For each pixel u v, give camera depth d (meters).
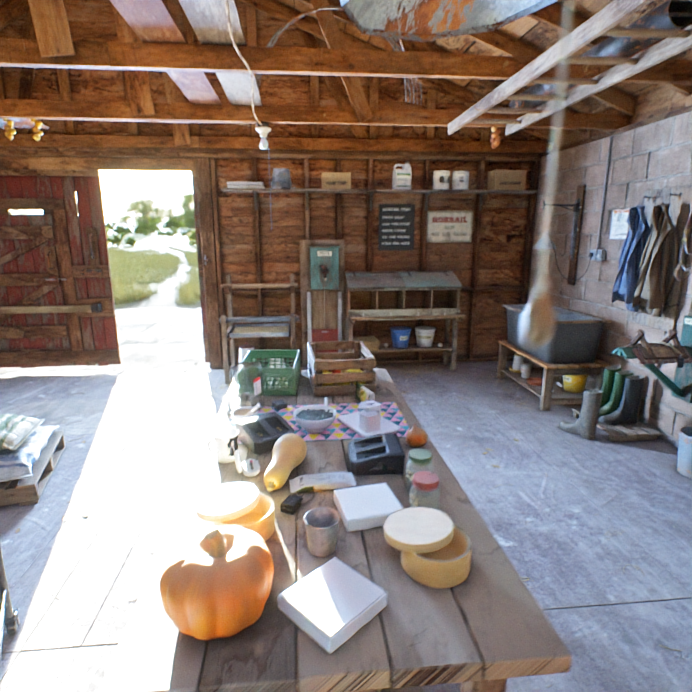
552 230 4.920
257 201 4.944
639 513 2.572
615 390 3.709
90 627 1.836
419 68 2.534
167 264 22.555
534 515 2.556
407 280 5.023
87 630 1.822
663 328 3.425
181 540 1.129
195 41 4.632
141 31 2.265
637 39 2.453
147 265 21.682
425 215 5.141
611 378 3.797
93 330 5.230
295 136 4.916
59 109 3.463
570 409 4.081
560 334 3.945
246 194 5.002
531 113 2.975
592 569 2.146
